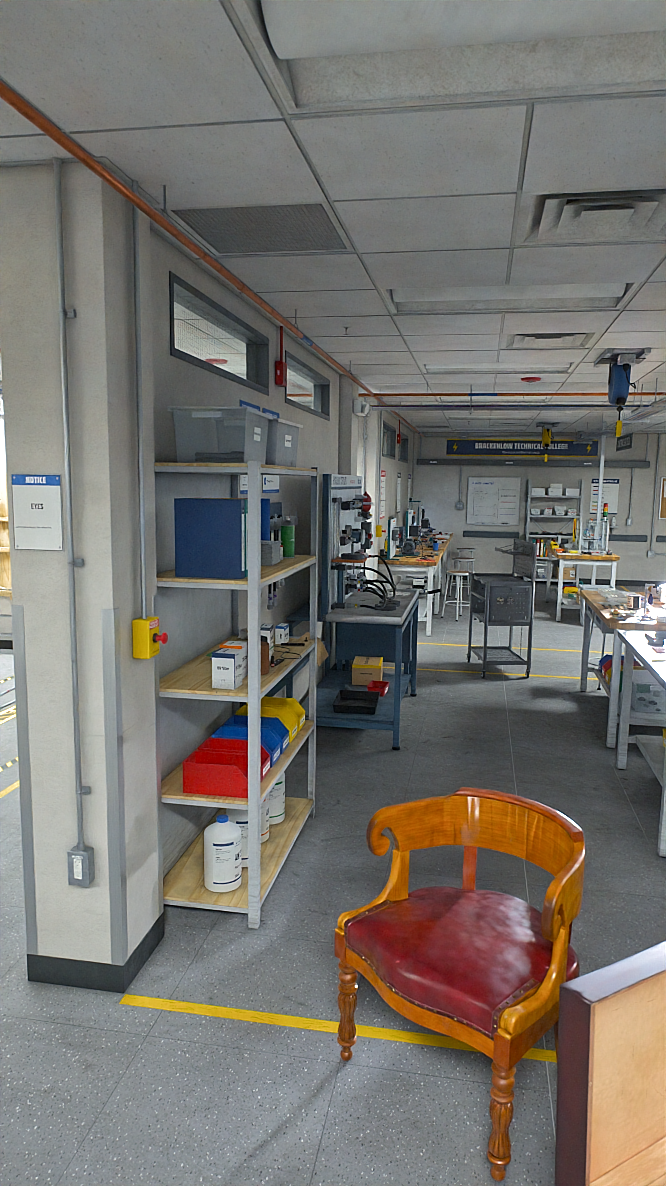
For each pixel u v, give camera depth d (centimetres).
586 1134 160.2
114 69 181.0
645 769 494.4
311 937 306.5
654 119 201.5
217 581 294.6
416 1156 207.6
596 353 558.0
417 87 192.9
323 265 342.0
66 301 240.3
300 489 557.4
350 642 664.1
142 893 284.2
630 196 268.1
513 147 219.5
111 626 252.8
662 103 193.1
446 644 868.9
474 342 522.3
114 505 250.0
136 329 254.8
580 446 1387.3
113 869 265.3
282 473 322.5
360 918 235.0
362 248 316.2
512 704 635.9
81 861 261.6
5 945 298.2
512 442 1406.5
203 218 286.9
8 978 278.6
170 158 230.5
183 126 210.1
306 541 583.7
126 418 255.8
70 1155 206.3
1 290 243.4
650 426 1232.0
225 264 342.9
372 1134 214.4
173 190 256.0
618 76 185.6
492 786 462.6
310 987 276.2
